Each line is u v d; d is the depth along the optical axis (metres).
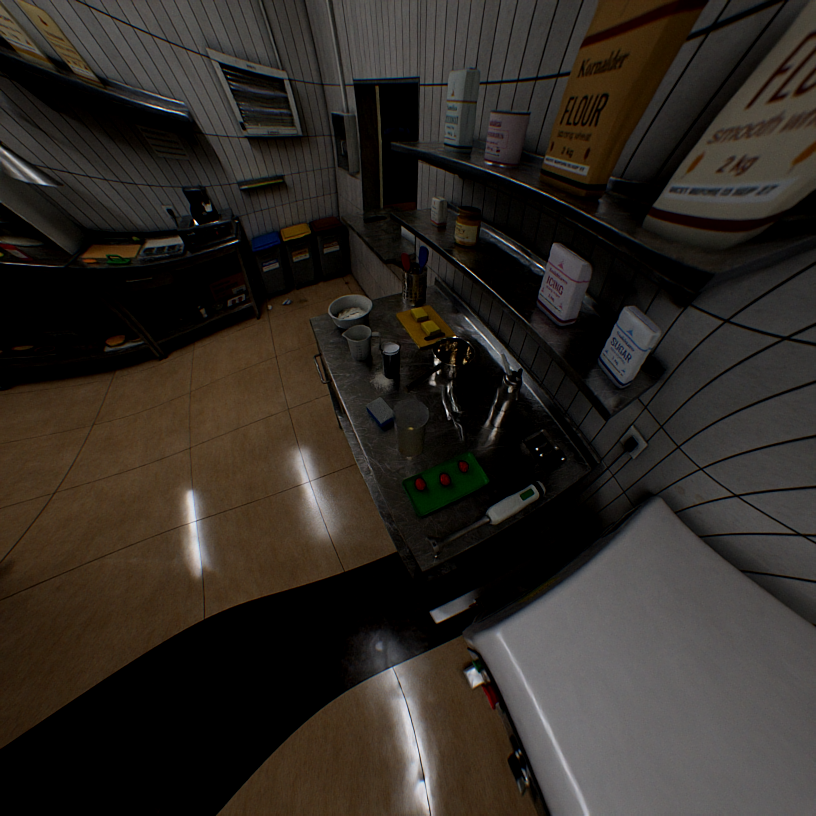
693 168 0.355
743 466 0.547
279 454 2.000
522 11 0.676
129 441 1.955
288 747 1.071
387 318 1.450
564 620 0.501
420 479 0.943
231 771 1.056
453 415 1.114
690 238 0.373
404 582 1.549
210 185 2.242
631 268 0.634
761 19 0.437
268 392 2.320
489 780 1.043
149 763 1.086
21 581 1.436
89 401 2.186
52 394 2.221
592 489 1.062
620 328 0.552
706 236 0.361
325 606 1.425
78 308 2.465
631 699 0.433
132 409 2.151
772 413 0.493
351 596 1.479
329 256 3.055
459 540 0.858
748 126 0.326
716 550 0.645
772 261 0.377
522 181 0.549
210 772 1.060
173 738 1.106
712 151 0.343
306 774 1.041
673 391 0.634
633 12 0.386
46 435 1.970
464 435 1.066
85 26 1.768
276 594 1.431
